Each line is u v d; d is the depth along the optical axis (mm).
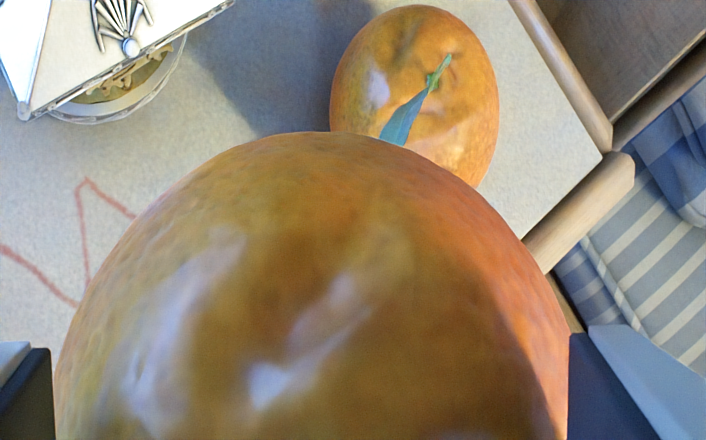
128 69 369
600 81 503
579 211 446
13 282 394
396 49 381
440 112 376
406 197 109
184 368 97
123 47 342
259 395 97
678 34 438
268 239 102
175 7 348
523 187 443
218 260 102
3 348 96
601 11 476
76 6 334
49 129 408
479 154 386
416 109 353
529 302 109
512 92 451
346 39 440
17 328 391
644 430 79
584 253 831
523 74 454
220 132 421
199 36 427
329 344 98
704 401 79
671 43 445
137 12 341
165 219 112
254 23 433
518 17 463
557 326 114
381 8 446
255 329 100
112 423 98
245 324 99
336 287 102
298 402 95
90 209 405
